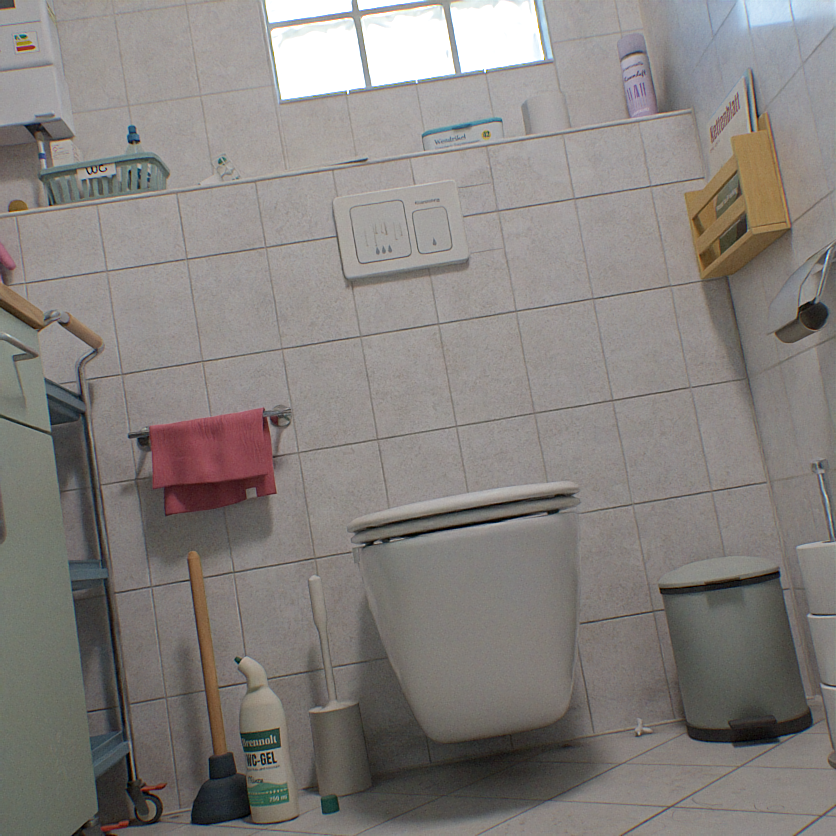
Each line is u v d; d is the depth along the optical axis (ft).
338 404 6.596
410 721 6.381
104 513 6.333
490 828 4.787
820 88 5.156
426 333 6.663
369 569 5.159
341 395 6.603
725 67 6.260
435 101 7.462
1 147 7.340
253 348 6.623
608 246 6.760
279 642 6.415
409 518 5.265
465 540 4.760
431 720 5.315
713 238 6.270
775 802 4.463
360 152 7.404
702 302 6.733
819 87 5.164
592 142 6.838
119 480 6.505
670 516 6.567
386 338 6.653
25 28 7.127
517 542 4.797
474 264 6.724
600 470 6.590
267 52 7.472
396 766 6.348
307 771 6.332
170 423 6.358
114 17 7.471
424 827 4.982
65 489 6.491
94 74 7.418
